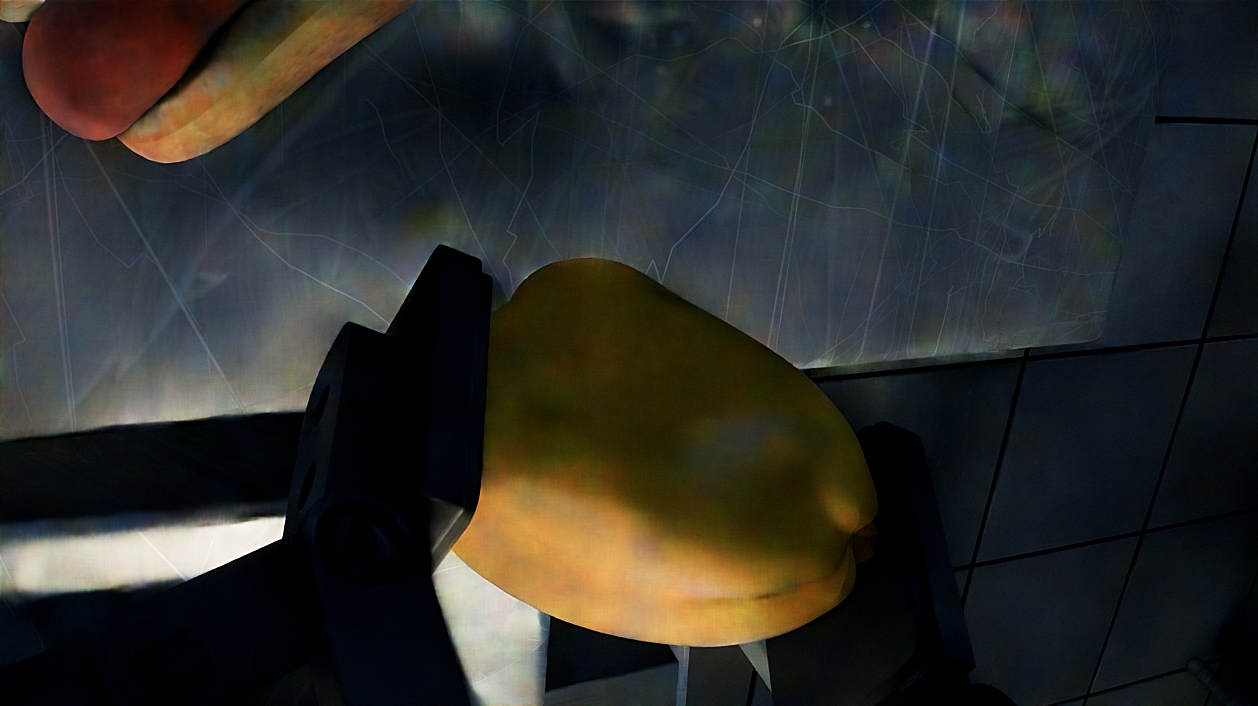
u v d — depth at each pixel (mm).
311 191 213
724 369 159
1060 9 251
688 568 152
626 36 221
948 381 1520
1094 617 1838
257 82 160
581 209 233
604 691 1093
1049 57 255
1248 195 1575
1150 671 1962
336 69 206
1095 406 1636
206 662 110
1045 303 284
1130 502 1751
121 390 216
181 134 160
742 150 240
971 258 271
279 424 262
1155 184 1506
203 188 206
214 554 237
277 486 242
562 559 163
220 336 219
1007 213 269
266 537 239
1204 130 1497
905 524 165
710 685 1603
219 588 116
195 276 212
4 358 206
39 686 103
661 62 226
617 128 229
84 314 208
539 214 231
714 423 154
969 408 1552
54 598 229
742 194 244
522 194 228
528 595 170
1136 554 1812
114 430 220
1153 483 1752
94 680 105
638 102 228
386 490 135
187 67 156
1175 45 1424
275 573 121
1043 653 1830
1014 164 264
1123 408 1658
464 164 221
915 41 242
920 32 242
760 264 252
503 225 229
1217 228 1578
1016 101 257
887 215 258
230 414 226
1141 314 1594
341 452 135
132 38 146
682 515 150
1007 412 1580
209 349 219
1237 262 1621
